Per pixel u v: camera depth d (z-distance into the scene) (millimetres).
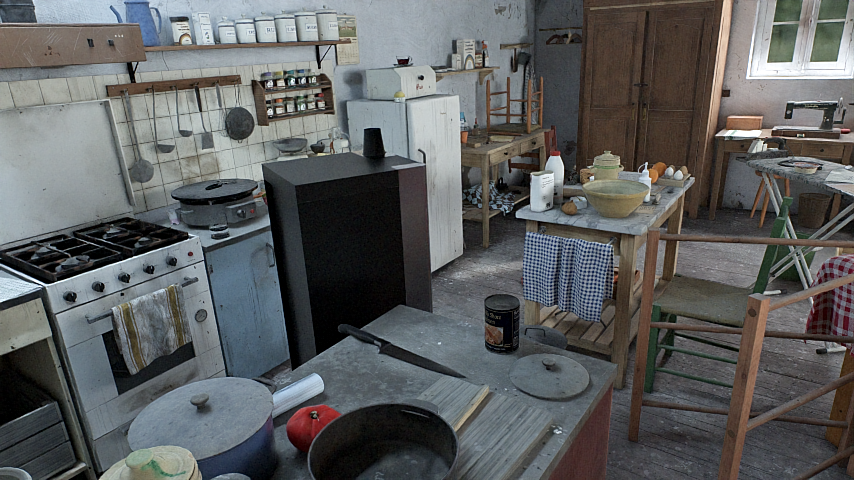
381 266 1667
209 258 2459
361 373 1278
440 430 958
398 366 1299
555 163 2665
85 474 2234
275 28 3122
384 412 1000
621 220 2444
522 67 5774
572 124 5935
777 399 2546
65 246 2351
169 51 2732
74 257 2142
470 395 1150
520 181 6177
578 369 1223
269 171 1695
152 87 2617
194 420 911
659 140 4981
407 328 1471
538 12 5774
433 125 3596
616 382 2660
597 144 5310
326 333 1641
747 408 1574
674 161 4963
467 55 4674
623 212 2441
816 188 4866
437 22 4462
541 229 2610
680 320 3280
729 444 1625
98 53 2057
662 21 4683
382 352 1359
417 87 3621
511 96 5681
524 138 4706
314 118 3562
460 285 3888
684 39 4625
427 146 3581
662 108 4892
